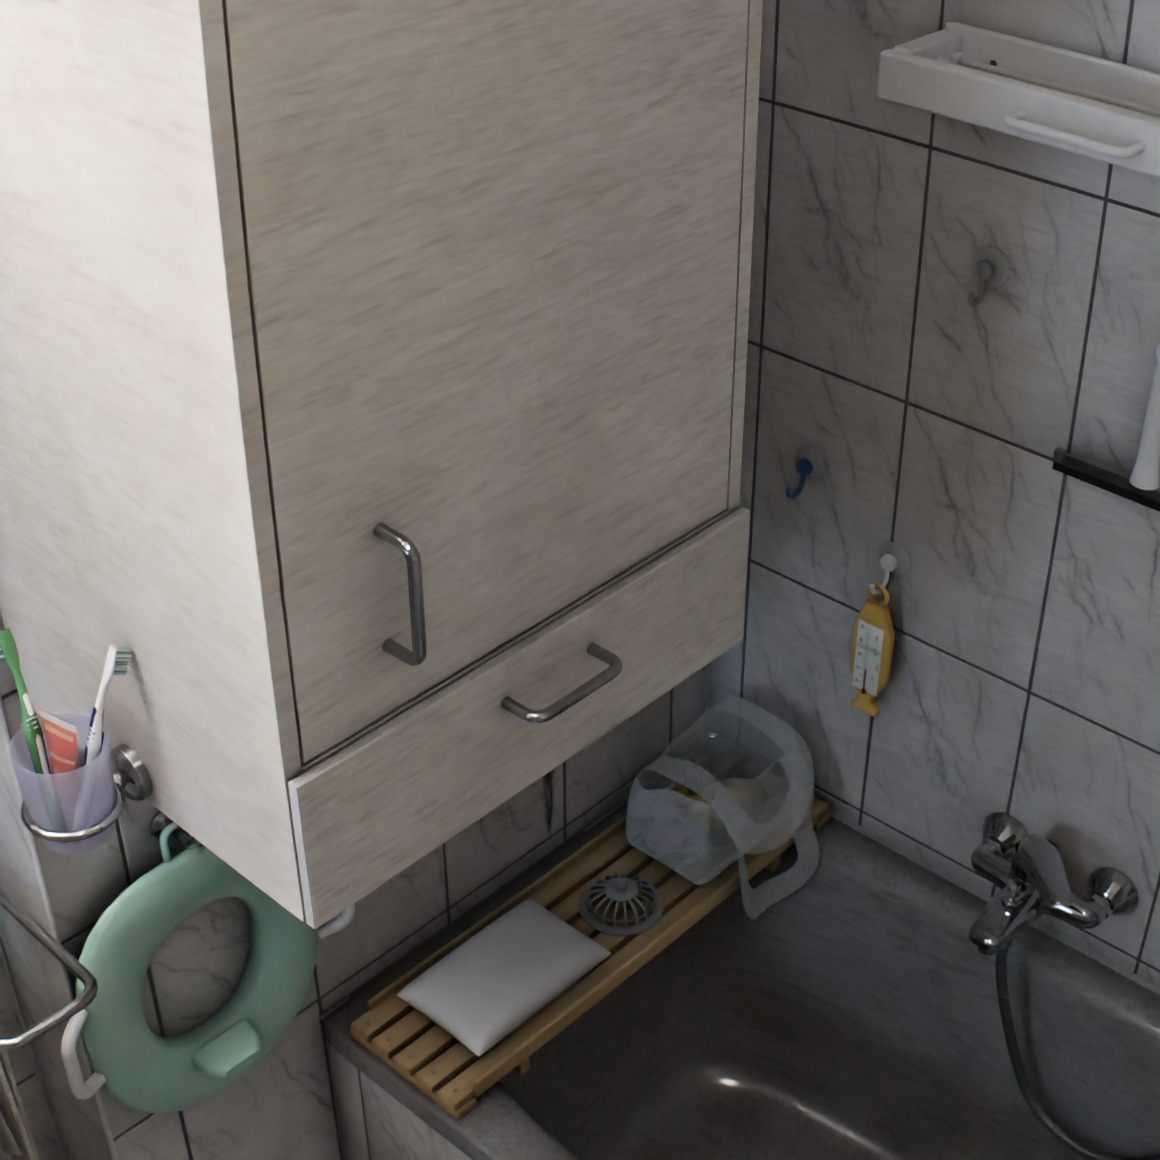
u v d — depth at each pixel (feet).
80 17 3.318
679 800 6.963
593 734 4.770
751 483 7.147
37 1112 6.242
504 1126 6.129
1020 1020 6.924
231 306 3.345
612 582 4.643
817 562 7.059
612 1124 7.648
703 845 6.976
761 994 7.788
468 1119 6.155
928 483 6.499
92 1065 5.574
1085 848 6.646
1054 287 5.786
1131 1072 6.609
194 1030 6.022
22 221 3.801
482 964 6.499
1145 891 6.515
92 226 3.590
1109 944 6.753
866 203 6.193
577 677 4.612
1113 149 4.849
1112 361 5.740
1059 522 6.151
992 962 6.946
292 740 3.925
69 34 3.370
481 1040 6.260
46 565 4.423
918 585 6.729
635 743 7.547
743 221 4.504
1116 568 6.052
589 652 4.594
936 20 5.691
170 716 4.248
